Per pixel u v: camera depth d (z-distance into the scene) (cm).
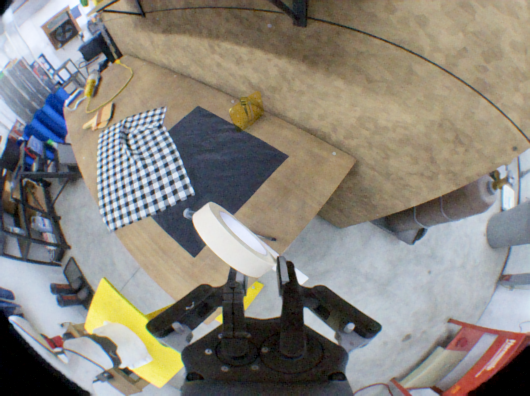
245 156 47.9
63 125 142.3
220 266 36.1
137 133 52.6
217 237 11.9
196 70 57.8
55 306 45.5
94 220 124.6
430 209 69.4
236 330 6.9
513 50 7.1
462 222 114.9
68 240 112.2
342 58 26.4
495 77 11.8
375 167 45.3
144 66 74.0
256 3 24.1
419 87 21.9
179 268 35.5
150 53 66.8
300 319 7.9
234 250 11.7
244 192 43.7
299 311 8.6
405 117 28.1
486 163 21.3
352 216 86.8
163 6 33.7
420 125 27.1
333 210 97.0
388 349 71.9
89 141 53.8
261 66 39.3
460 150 24.3
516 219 72.8
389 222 106.7
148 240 38.3
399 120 29.5
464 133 21.6
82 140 54.5
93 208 130.0
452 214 56.8
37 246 81.3
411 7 12.8
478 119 18.0
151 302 95.8
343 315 8.4
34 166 88.0
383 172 44.7
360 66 25.7
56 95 114.7
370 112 32.5
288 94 42.8
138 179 45.7
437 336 67.6
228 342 5.8
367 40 21.0
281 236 39.0
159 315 7.1
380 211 63.6
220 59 45.0
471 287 84.7
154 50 61.9
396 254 110.7
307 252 116.1
